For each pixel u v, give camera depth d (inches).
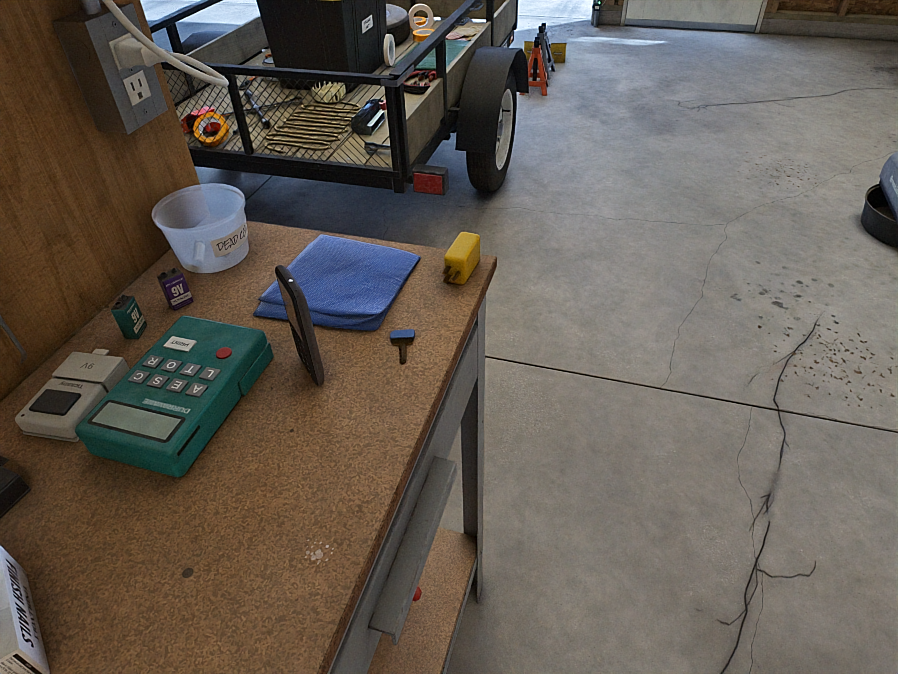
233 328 25.53
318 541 19.90
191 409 22.25
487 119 91.51
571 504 61.11
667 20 176.37
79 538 20.24
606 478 63.25
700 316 81.74
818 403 69.77
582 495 61.84
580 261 92.01
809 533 57.84
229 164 85.53
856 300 83.16
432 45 78.49
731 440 66.31
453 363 26.23
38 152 24.99
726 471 63.37
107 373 24.68
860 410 68.79
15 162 24.11
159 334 27.88
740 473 63.13
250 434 23.33
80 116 26.60
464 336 27.41
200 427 22.25
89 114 27.02
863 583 54.05
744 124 126.47
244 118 79.07
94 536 20.28
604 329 80.44
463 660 50.47
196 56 99.50
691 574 55.28
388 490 21.27
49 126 25.26
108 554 19.77
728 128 125.24
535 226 99.69
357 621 20.80
